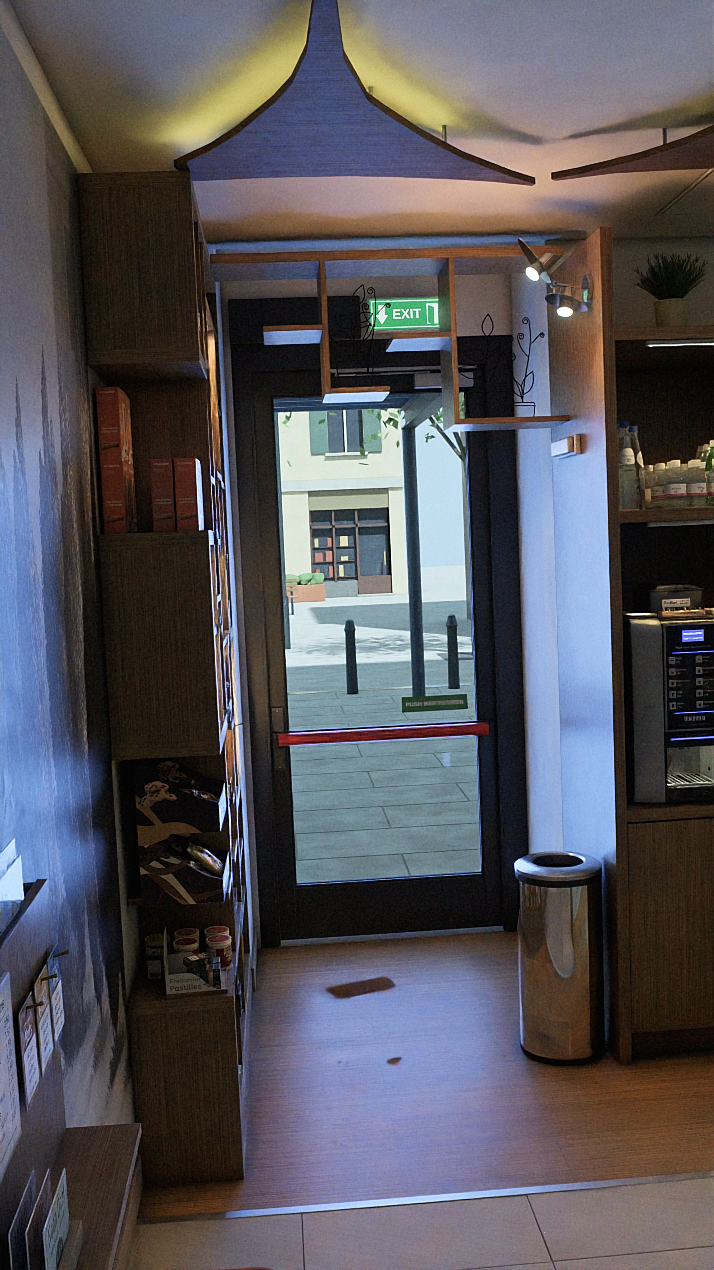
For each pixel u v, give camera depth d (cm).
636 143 330.8
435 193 372.4
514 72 275.6
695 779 408.0
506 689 519.6
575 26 251.2
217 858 357.2
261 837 516.9
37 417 238.5
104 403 314.3
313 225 404.5
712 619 385.2
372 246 469.5
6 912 159.4
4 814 194.2
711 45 263.8
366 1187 323.5
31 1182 152.9
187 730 319.0
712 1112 356.0
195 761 355.4
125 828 339.7
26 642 218.0
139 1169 322.5
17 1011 159.7
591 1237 295.4
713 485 380.8
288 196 368.8
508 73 276.1
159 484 317.4
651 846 385.7
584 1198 313.1
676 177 365.0
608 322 371.0
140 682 317.0
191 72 267.4
